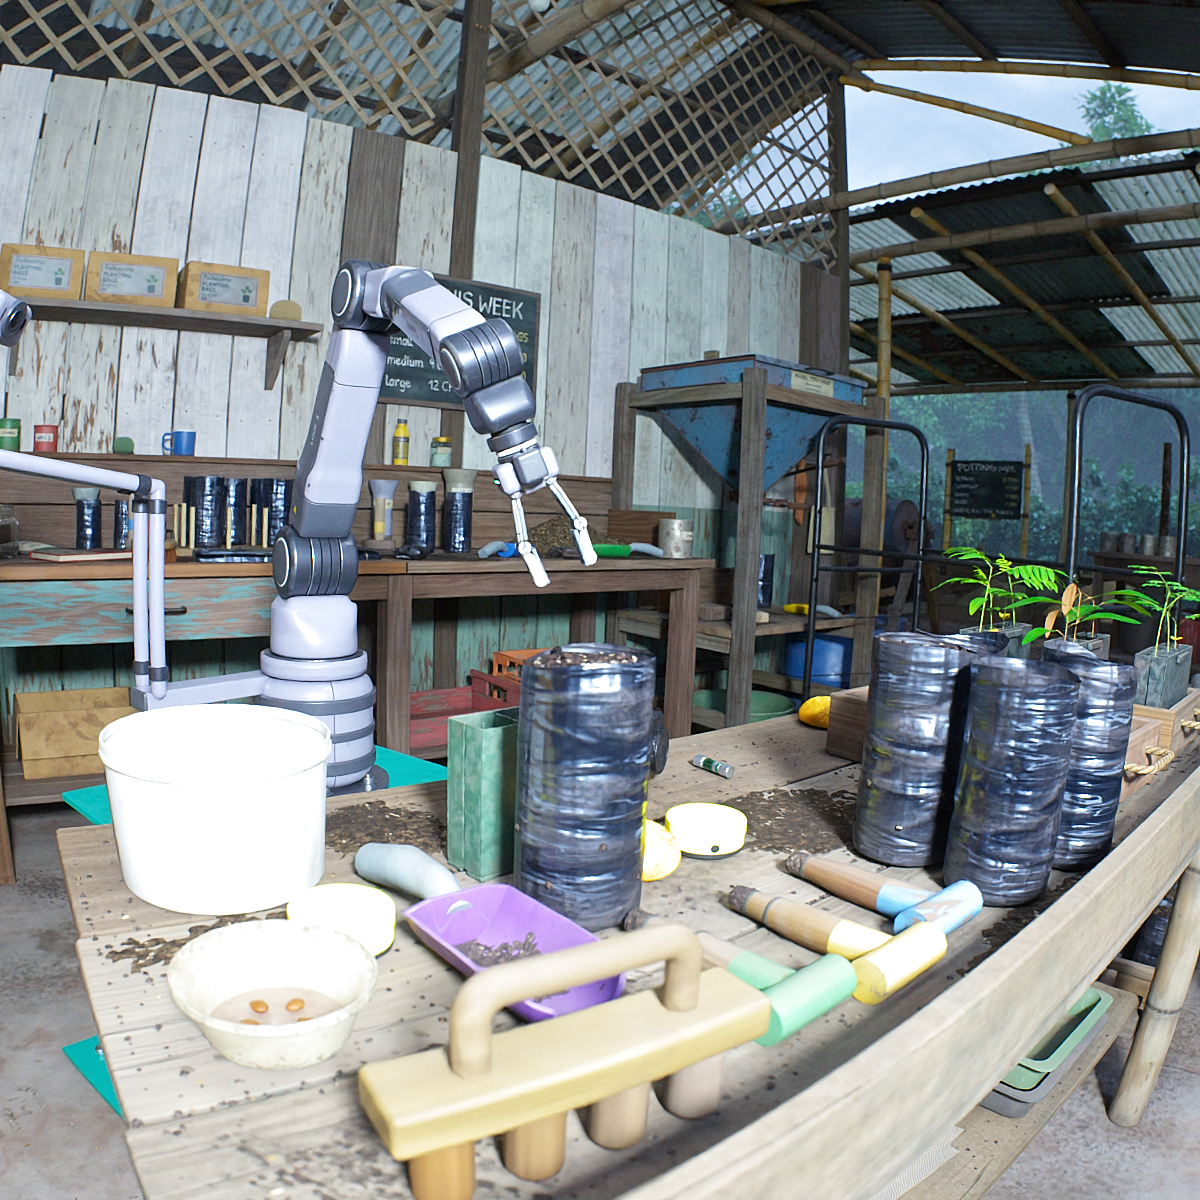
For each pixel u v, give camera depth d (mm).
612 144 3313
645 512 3073
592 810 517
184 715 636
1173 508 8196
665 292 3517
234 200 2396
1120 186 3913
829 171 4234
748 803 801
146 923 486
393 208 2734
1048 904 548
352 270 899
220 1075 348
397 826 698
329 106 2568
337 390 960
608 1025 325
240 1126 312
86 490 2025
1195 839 635
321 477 1008
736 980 363
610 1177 304
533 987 293
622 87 4608
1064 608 1063
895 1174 313
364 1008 427
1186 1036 1158
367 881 592
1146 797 779
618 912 534
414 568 2157
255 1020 394
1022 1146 746
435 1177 273
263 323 2301
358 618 2808
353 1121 328
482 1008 282
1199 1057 1088
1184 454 1937
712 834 657
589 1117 328
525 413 742
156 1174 270
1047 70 3433
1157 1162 862
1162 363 6645
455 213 2882
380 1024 413
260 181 2438
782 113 4407
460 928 503
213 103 2301
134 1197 809
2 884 1581
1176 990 936
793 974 433
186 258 2383
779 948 516
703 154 5411
